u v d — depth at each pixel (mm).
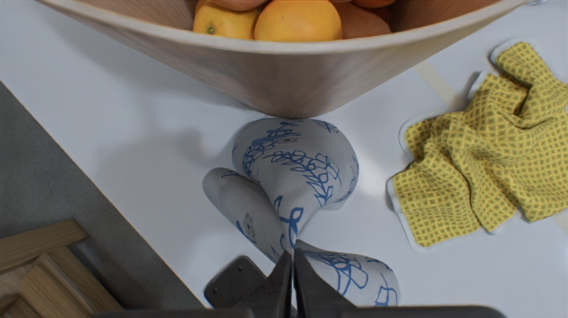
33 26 388
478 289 376
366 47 69
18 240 935
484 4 145
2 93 1183
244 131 347
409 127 372
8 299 921
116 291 1181
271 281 101
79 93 388
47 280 937
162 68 384
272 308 80
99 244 1180
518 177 364
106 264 1181
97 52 386
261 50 67
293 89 123
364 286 182
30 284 939
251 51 67
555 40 368
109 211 1177
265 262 383
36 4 388
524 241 373
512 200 369
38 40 388
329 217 380
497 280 375
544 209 345
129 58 385
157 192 386
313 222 381
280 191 173
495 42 371
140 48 89
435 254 377
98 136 388
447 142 318
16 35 389
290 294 125
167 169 386
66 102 388
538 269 373
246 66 82
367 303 184
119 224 1177
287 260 124
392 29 346
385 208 378
